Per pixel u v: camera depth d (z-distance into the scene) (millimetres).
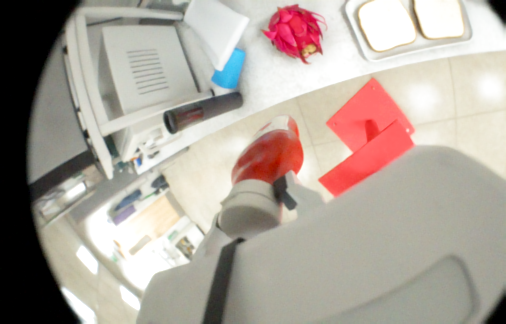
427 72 732
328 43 274
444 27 147
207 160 2145
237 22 242
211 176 2290
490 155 671
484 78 515
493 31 96
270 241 57
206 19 270
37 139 87
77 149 162
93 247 1668
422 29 171
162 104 311
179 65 398
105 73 252
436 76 711
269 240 58
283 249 51
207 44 289
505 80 414
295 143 145
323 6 236
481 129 659
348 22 236
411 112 907
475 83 571
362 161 473
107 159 199
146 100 313
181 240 3342
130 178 1421
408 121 935
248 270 51
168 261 3074
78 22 103
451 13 126
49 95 100
